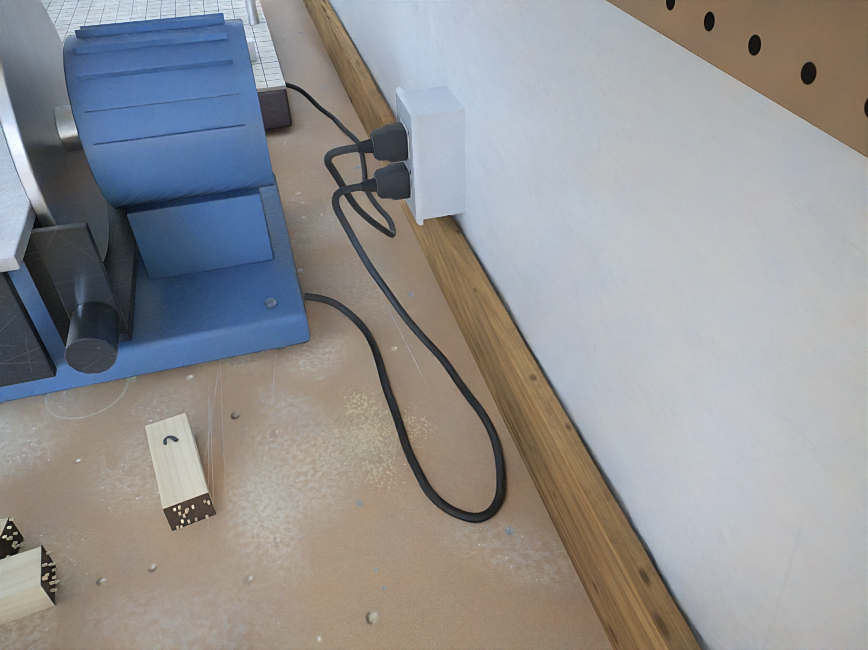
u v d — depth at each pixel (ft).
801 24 0.663
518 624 1.530
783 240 0.848
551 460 1.631
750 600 1.070
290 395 2.077
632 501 1.415
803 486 0.900
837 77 0.635
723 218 0.952
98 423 2.008
